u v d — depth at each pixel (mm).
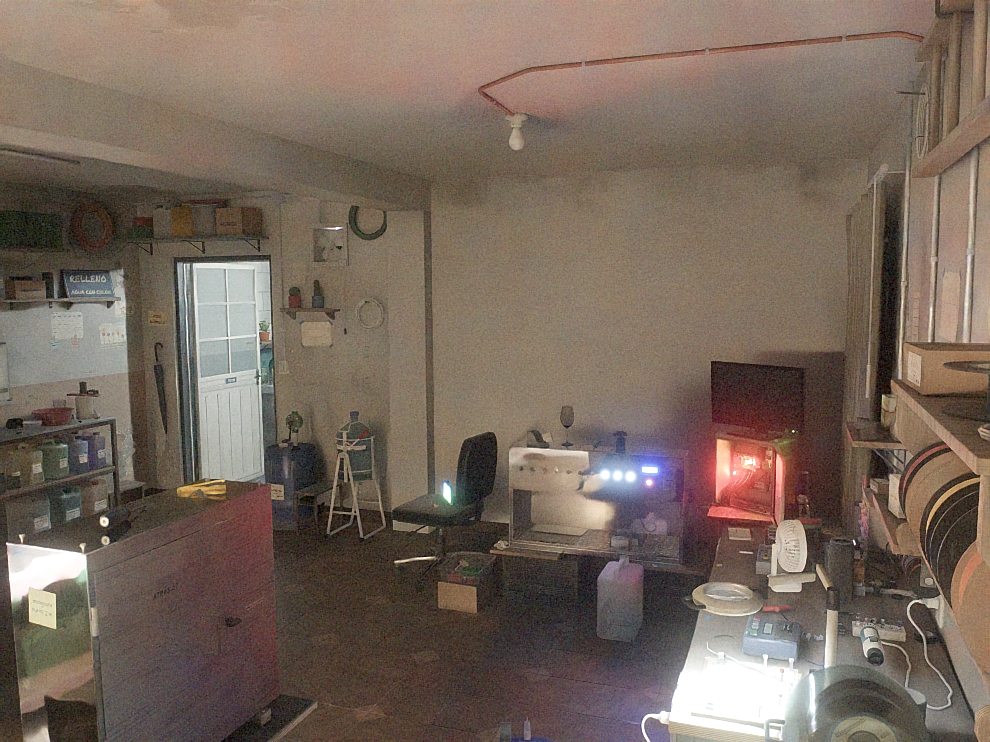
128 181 5750
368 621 4452
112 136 3124
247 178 4090
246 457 7693
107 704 1652
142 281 6885
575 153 4736
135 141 3237
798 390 4203
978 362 1160
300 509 6120
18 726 3346
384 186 5236
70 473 5853
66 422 5760
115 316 6633
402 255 5894
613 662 3937
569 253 5608
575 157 4881
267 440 8255
